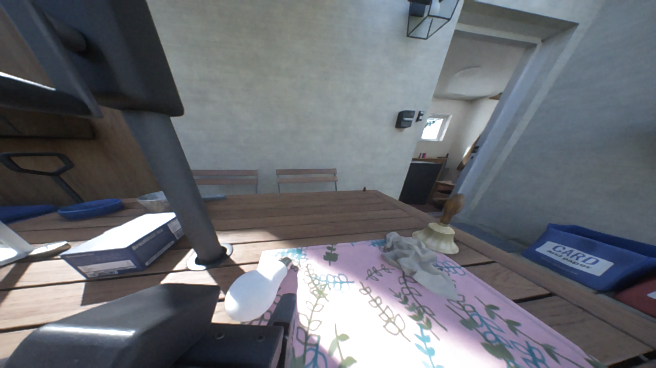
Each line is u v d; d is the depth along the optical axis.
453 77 2.031
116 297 0.187
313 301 0.184
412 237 0.321
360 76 0.839
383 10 0.726
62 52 0.096
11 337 0.146
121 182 0.901
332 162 1.054
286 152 0.971
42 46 0.092
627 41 0.807
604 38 0.866
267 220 0.394
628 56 0.807
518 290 0.202
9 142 0.739
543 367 0.129
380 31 0.761
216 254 0.251
